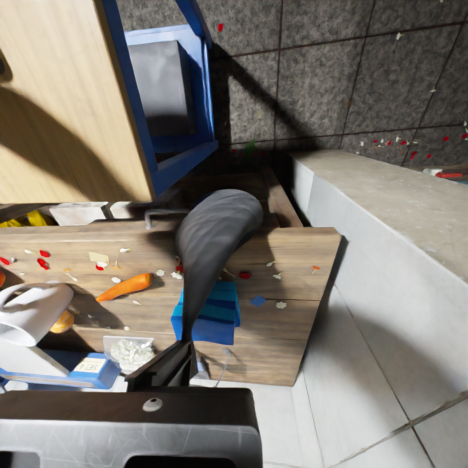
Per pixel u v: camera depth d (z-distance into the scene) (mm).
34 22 165
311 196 495
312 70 686
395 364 217
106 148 221
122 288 334
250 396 74
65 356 545
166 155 910
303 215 572
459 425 150
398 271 210
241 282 325
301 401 541
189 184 841
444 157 801
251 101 756
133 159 225
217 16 633
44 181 254
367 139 791
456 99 693
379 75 677
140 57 529
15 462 60
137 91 221
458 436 151
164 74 545
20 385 639
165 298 374
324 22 618
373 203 286
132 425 51
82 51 173
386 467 233
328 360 403
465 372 146
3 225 869
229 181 815
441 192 300
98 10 160
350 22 612
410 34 614
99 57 174
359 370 289
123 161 228
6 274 380
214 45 674
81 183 250
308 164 566
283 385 567
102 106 197
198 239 205
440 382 165
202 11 630
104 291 380
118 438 50
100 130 210
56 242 313
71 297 383
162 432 50
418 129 756
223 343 295
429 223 224
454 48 622
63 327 408
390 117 742
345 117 756
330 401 396
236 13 625
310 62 675
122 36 193
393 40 625
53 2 157
